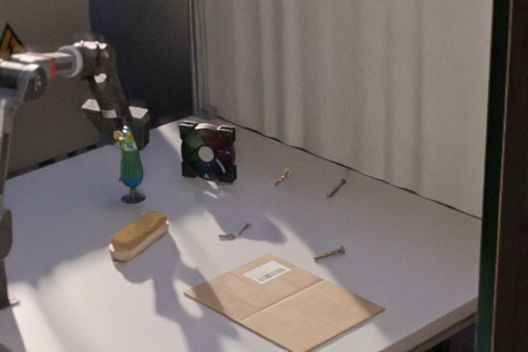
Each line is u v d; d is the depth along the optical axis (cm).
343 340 215.7
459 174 257.2
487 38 241.8
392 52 260.5
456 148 255.9
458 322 228.4
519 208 95.6
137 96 415.5
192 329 220.1
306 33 278.3
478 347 107.5
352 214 259.4
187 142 275.3
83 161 287.3
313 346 213.4
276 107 293.4
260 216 259.6
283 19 281.7
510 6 94.5
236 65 298.7
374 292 230.3
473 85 247.5
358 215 259.0
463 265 238.7
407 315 222.7
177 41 390.7
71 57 239.1
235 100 302.8
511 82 92.6
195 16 299.2
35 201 268.7
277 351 213.0
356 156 277.8
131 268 240.7
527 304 99.8
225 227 255.5
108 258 244.6
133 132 258.7
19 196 271.1
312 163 283.2
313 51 278.0
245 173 279.2
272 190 270.8
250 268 238.7
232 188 272.2
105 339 217.8
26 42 351.6
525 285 98.8
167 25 392.0
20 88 223.4
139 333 219.3
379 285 232.5
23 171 472.2
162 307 227.2
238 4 292.0
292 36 281.8
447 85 252.8
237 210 262.4
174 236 252.4
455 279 233.9
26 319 224.5
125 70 416.1
